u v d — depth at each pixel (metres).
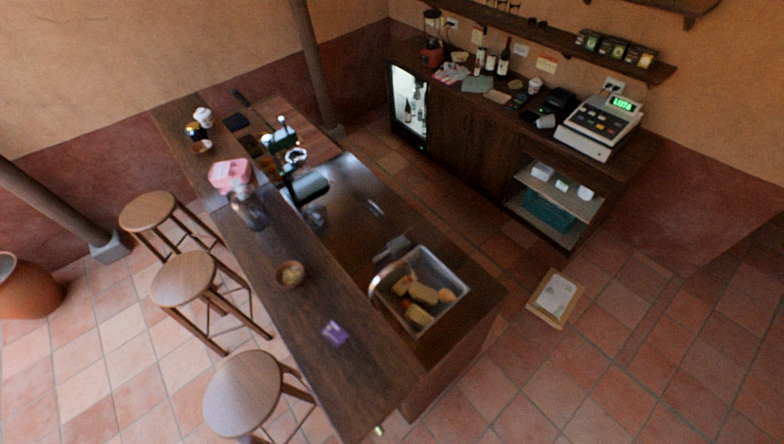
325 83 3.002
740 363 1.956
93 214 2.541
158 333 2.238
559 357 2.024
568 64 2.136
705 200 1.937
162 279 1.641
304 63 2.963
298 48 2.848
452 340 1.234
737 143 1.681
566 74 2.182
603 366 1.980
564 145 1.944
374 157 3.301
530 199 2.519
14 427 1.916
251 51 2.612
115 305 2.386
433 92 2.591
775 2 1.343
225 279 2.483
